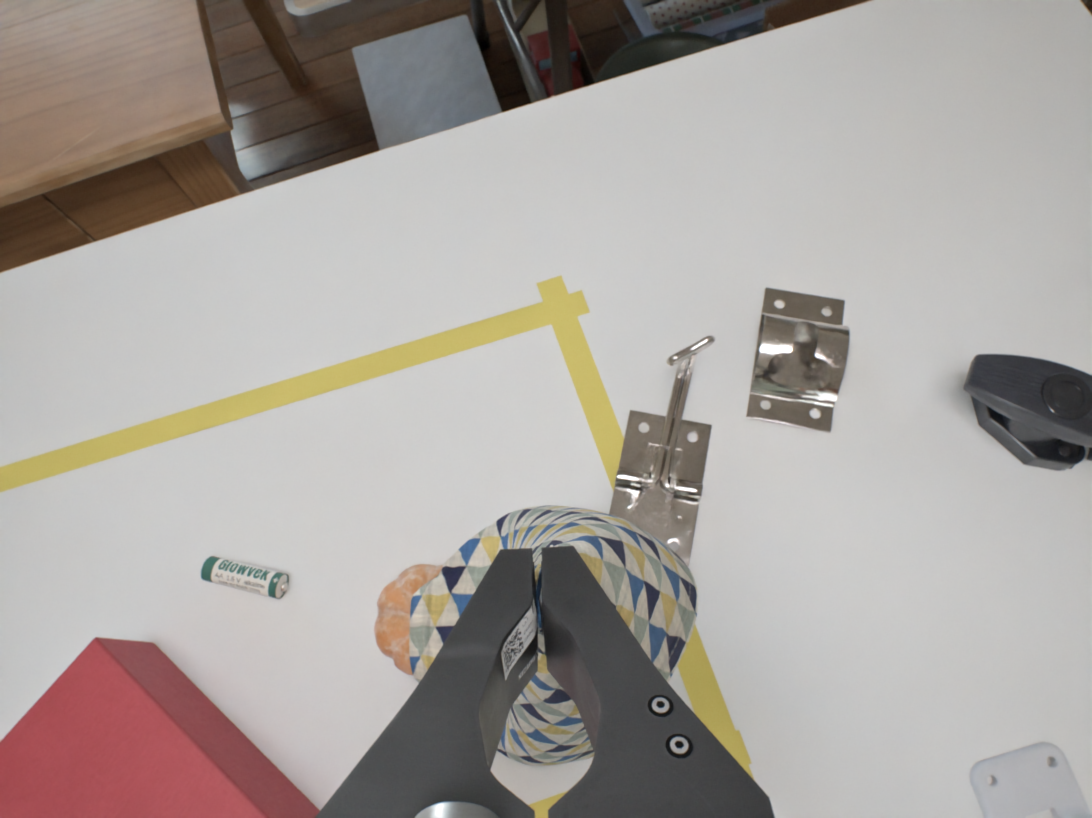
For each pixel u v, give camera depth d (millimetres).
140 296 510
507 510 442
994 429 431
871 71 530
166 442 472
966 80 522
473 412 465
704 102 531
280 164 1450
